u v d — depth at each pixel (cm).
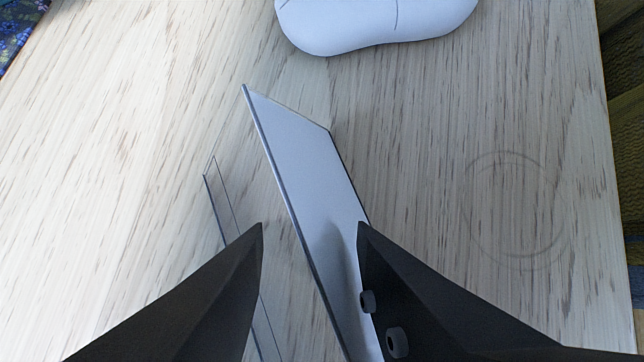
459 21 15.5
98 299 12.3
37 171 13.6
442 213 14.4
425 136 15.6
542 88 17.0
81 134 14.3
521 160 15.6
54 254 12.7
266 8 17.2
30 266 12.5
